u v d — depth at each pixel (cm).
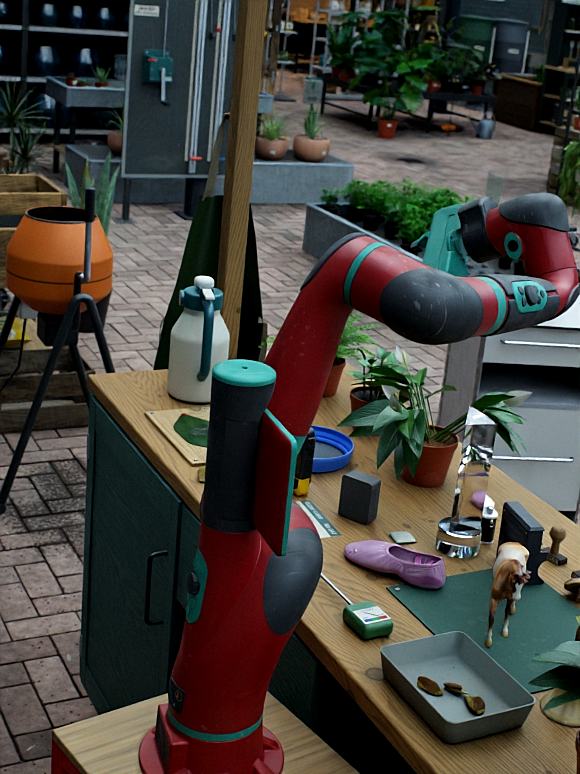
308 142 939.1
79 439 471.5
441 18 1727.8
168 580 240.5
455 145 1348.0
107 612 280.2
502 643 188.0
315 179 946.9
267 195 931.8
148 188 883.8
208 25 811.5
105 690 286.3
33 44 1057.8
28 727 299.9
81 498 423.6
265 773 170.3
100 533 280.6
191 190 851.0
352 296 171.2
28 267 398.2
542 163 1292.9
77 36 1104.5
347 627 188.2
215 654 161.8
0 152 578.6
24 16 1023.1
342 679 177.9
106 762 171.0
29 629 341.7
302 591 161.9
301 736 181.9
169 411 262.7
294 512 168.7
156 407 266.2
